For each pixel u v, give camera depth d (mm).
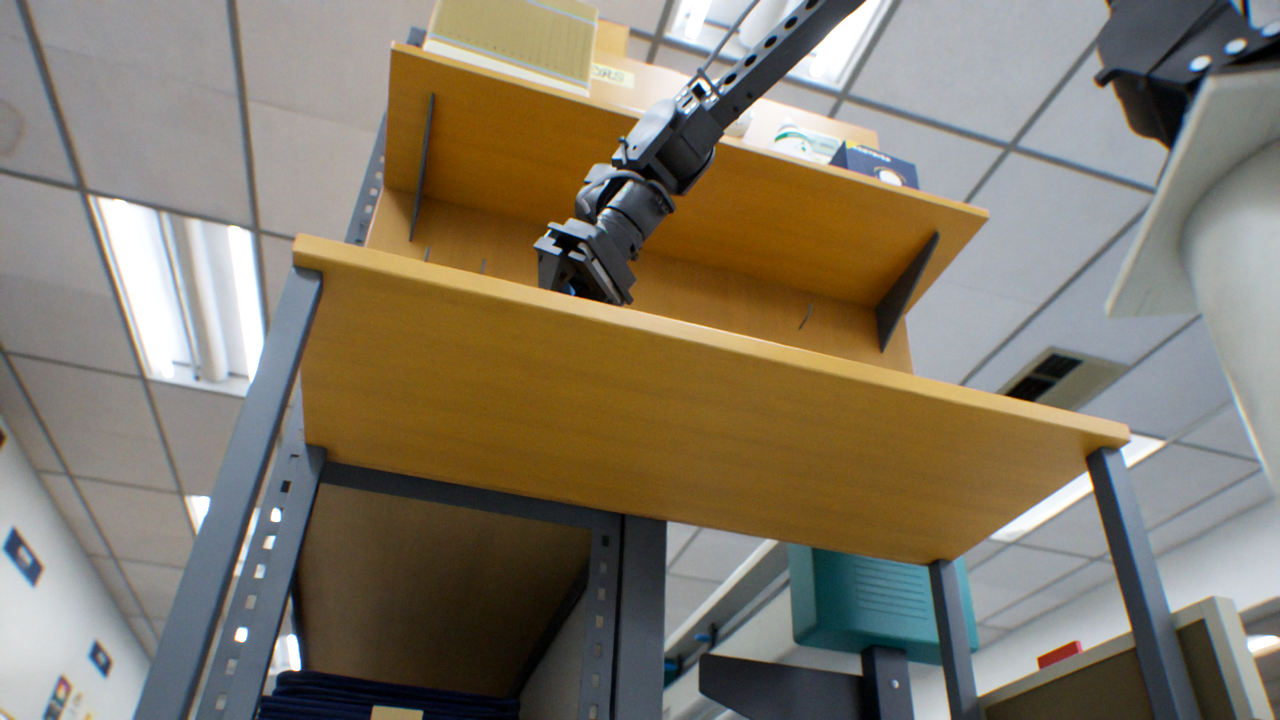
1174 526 4967
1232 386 472
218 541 635
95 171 3091
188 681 582
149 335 3969
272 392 708
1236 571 4773
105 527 5618
